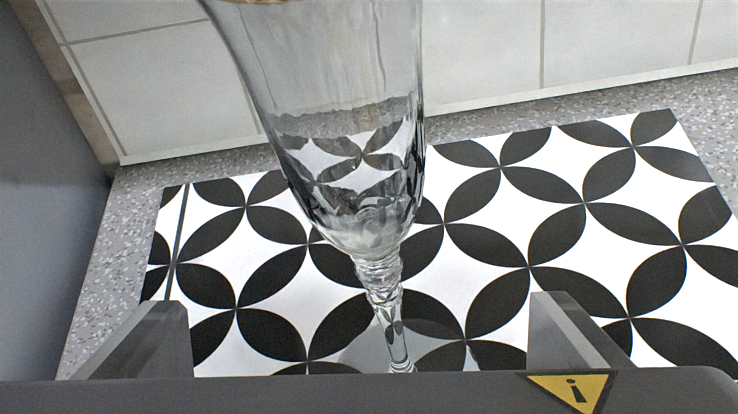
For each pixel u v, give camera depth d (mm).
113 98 479
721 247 379
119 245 459
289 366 370
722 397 78
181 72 467
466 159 459
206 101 484
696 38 469
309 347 376
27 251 411
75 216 475
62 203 460
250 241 439
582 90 490
